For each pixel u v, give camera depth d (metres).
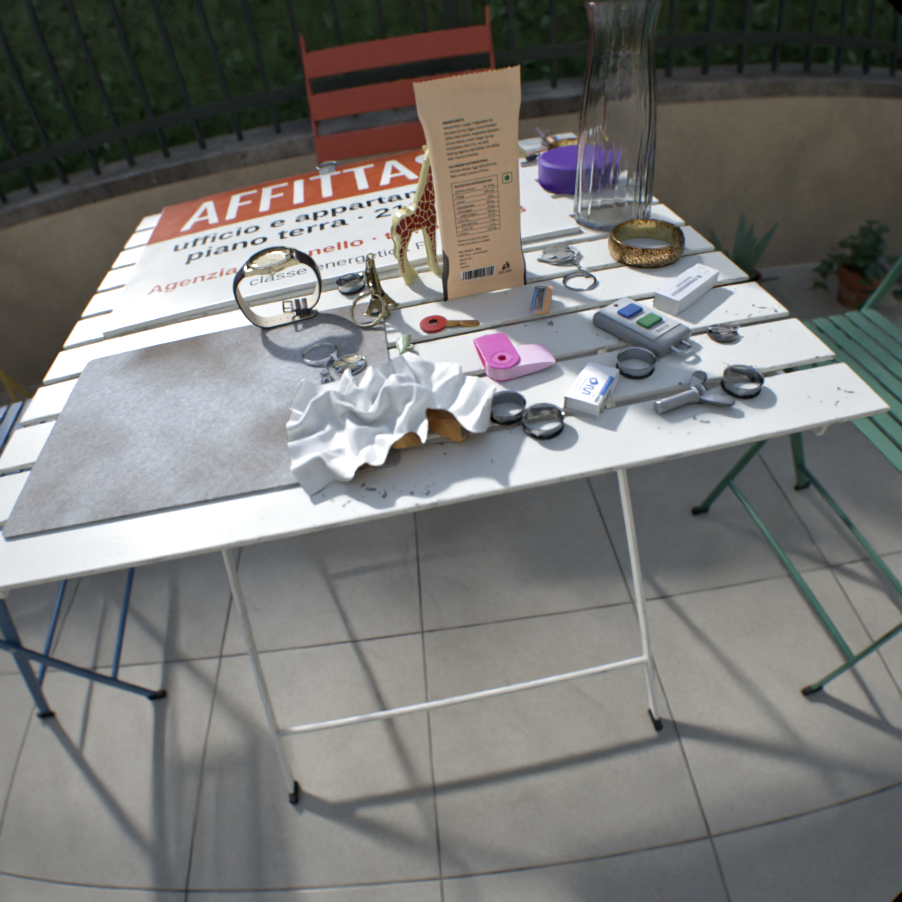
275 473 0.361
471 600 1.058
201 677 1.013
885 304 1.547
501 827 0.782
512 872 0.738
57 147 1.392
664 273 0.478
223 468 0.371
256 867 0.777
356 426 0.365
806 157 1.488
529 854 0.751
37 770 0.908
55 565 0.333
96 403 0.449
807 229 1.656
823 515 1.077
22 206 1.412
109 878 0.773
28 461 0.411
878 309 1.534
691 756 0.812
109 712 0.980
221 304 0.536
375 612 1.066
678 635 0.953
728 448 1.238
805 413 0.340
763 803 0.746
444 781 0.839
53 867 0.785
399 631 1.032
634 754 0.828
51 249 1.512
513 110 0.378
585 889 0.709
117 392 0.456
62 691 1.019
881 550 1.000
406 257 0.513
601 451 0.341
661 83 1.364
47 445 0.418
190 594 1.150
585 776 0.817
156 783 0.880
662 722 0.855
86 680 1.031
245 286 0.551
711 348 0.397
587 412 0.364
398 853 0.774
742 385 0.366
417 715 0.919
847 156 1.485
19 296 1.602
